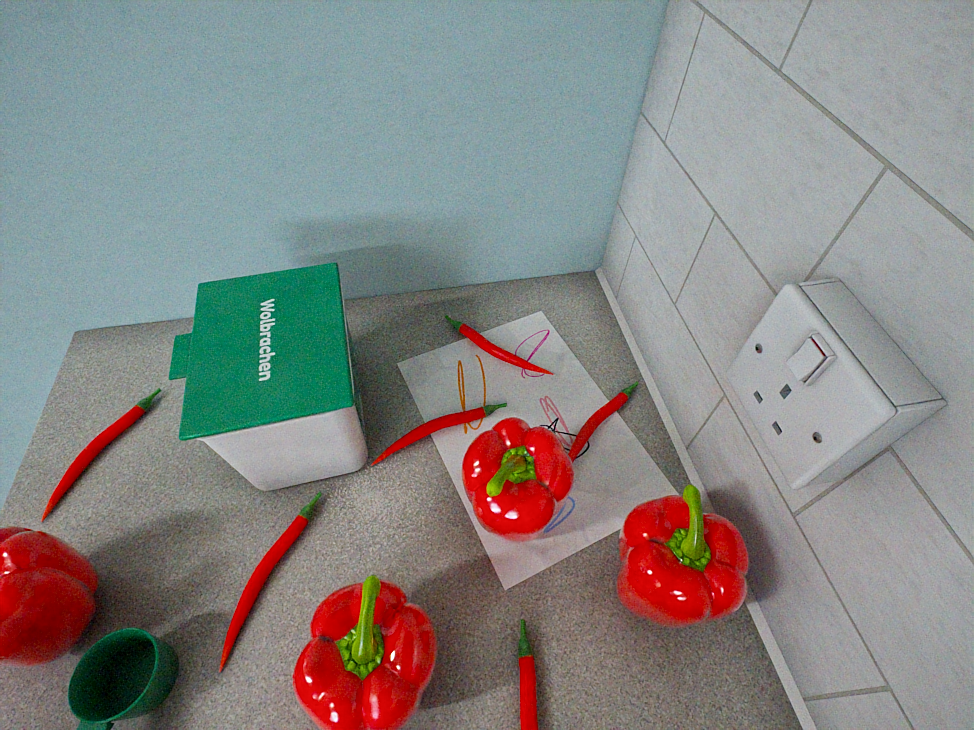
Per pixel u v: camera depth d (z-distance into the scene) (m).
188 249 0.500
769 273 0.330
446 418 0.480
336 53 0.389
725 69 0.345
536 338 0.559
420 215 0.520
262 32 0.369
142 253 0.494
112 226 0.466
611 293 0.599
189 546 0.415
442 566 0.410
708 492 0.444
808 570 0.332
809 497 0.322
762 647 0.380
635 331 0.550
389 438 0.480
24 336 0.546
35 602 0.315
